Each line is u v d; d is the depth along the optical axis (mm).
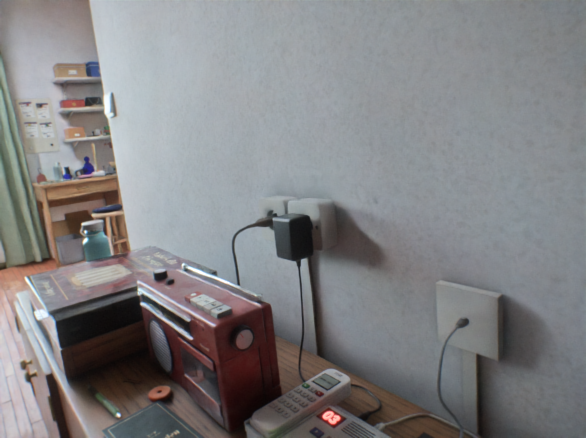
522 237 460
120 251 3967
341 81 622
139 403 666
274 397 616
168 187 1201
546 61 410
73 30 4137
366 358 692
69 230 4141
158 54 1091
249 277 939
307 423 529
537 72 418
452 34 478
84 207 4268
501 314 492
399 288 610
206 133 969
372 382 692
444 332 548
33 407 1612
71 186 3728
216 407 583
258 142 816
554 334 452
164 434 569
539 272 453
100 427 614
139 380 734
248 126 832
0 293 3109
